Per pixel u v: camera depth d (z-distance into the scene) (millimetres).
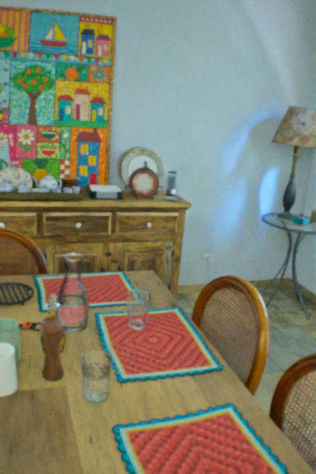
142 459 765
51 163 2688
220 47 2904
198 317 1471
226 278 1346
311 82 3225
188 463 760
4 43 2407
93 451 775
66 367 1045
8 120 2533
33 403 894
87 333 1223
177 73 2869
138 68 2774
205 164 3155
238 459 778
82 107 2664
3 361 870
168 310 1408
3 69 2446
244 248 3507
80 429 832
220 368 1090
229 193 3298
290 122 2923
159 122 2941
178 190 3151
